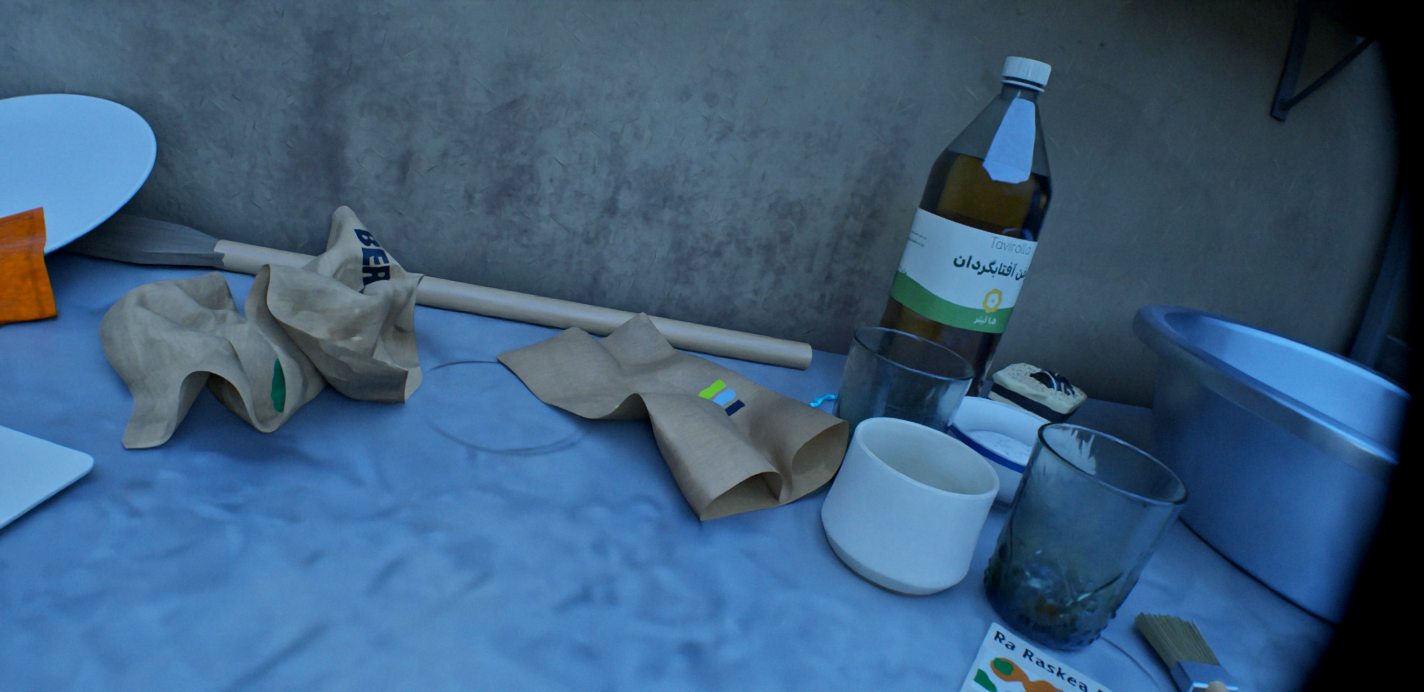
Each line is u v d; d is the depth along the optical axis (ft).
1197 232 2.340
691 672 0.934
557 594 1.026
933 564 1.135
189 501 1.021
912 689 0.972
